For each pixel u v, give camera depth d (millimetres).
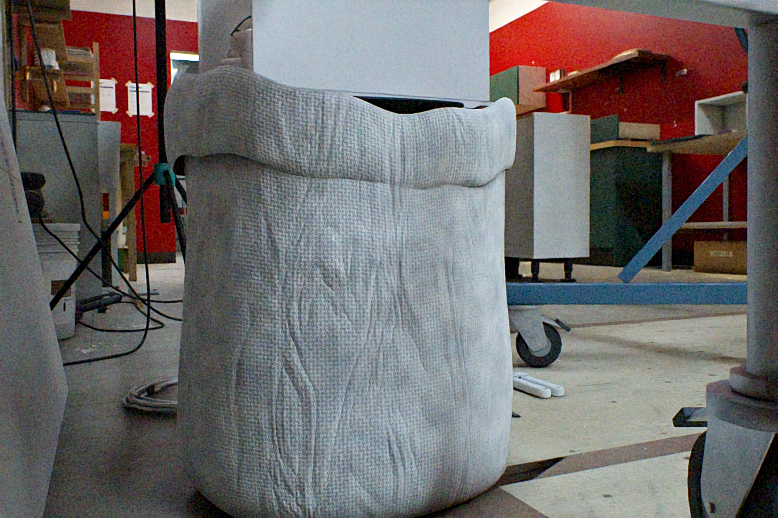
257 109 566
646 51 5015
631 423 940
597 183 4993
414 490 608
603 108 5669
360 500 589
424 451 609
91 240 2875
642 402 1054
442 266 629
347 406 582
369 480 589
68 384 1245
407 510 610
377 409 589
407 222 610
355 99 588
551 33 6283
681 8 394
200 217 644
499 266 707
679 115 4933
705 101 4357
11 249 837
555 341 1322
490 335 672
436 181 629
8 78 3100
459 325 637
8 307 715
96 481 748
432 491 618
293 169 573
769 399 422
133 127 6577
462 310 641
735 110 4430
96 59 4931
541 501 674
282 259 580
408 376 604
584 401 1065
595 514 641
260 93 566
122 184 4901
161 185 1611
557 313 2211
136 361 1465
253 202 584
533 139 3340
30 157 2776
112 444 881
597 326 1893
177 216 1522
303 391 578
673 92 4977
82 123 2847
